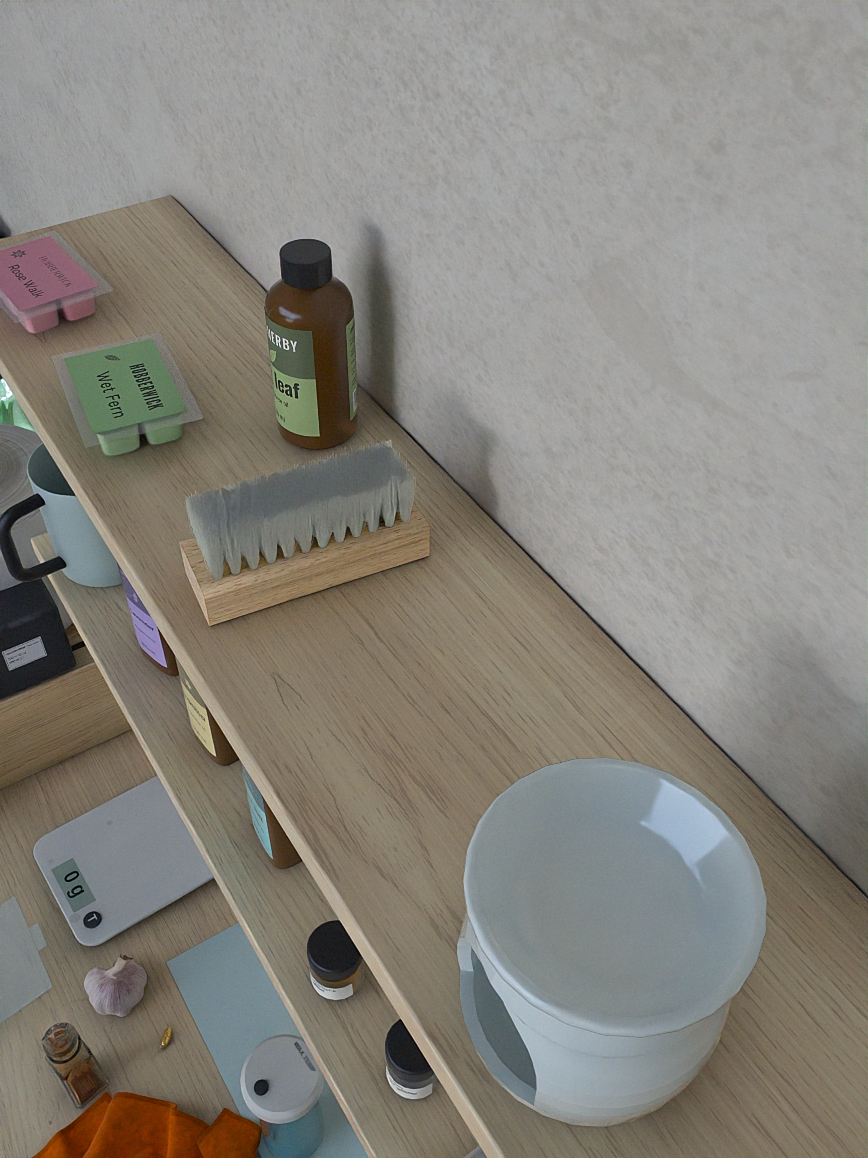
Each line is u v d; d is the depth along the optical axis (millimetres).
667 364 428
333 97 575
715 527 441
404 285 588
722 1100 389
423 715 506
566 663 530
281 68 614
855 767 424
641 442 461
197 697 767
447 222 526
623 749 495
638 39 375
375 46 521
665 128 380
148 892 1139
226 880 753
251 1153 969
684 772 486
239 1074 1029
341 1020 687
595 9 387
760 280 370
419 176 532
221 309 744
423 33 483
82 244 802
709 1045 360
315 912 738
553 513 546
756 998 415
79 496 625
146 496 609
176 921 1137
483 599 558
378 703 511
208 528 516
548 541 561
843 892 447
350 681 520
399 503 552
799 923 437
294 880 754
